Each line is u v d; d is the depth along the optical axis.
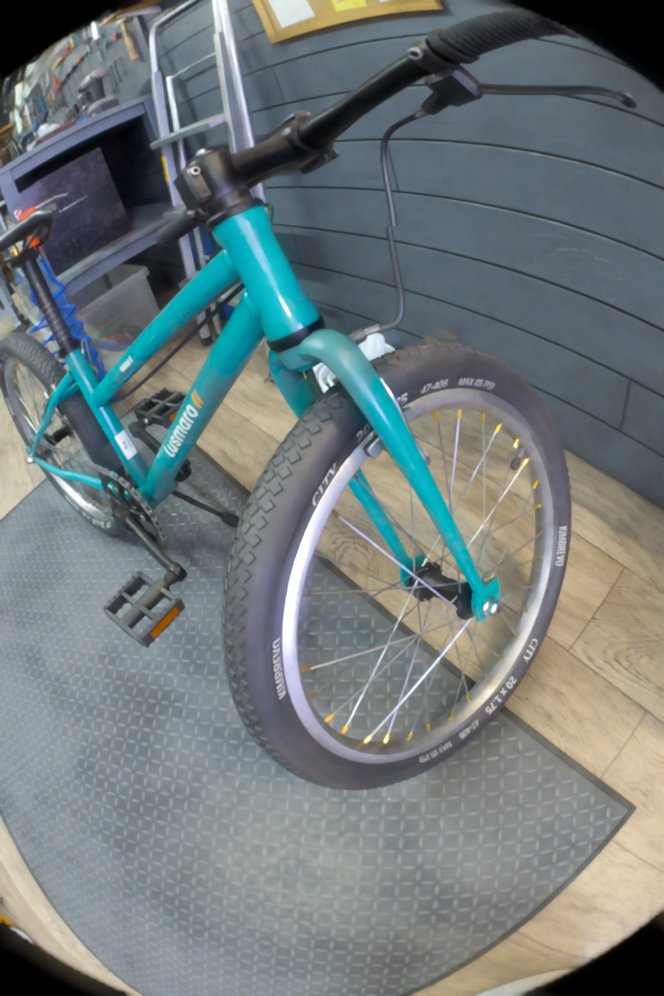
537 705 0.610
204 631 0.823
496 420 0.509
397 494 0.923
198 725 0.708
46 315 0.565
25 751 0.711
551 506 0.585
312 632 0.777
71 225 1.117
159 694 0.757
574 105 0.364
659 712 0.528
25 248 0.472
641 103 0.259
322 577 0.841
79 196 1.074
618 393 0.689
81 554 1.019
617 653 0.616
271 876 0.520
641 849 0.387
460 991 0.295
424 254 0.839
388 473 0.962
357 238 0.948
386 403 0.343
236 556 0.358
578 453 0.863
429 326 0.983
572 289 0.634
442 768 0.586
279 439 1.102
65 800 0.635
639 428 0.692
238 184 0.288
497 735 0.596
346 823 0.562
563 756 0.541
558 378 0.789
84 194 1.081
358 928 0.438
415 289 0.933
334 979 0.367
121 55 0.822
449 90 0.191
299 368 0.358
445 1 0.291
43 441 0.814
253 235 0.304
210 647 0.799
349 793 0.592
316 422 0.370
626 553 0.717
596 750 0.533
